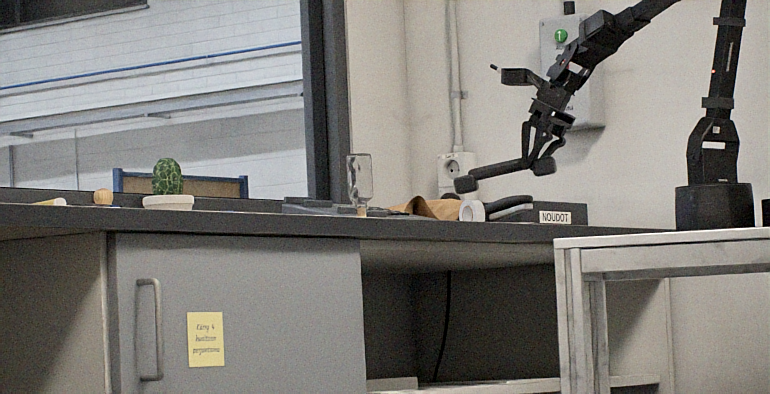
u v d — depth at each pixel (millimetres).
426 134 4713
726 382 4285
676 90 4367
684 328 4342
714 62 3627
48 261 3143
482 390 3843
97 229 3046
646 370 4356
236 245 3289
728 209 3582
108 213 3050
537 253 3992
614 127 4446
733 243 3404
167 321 3156
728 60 3624
